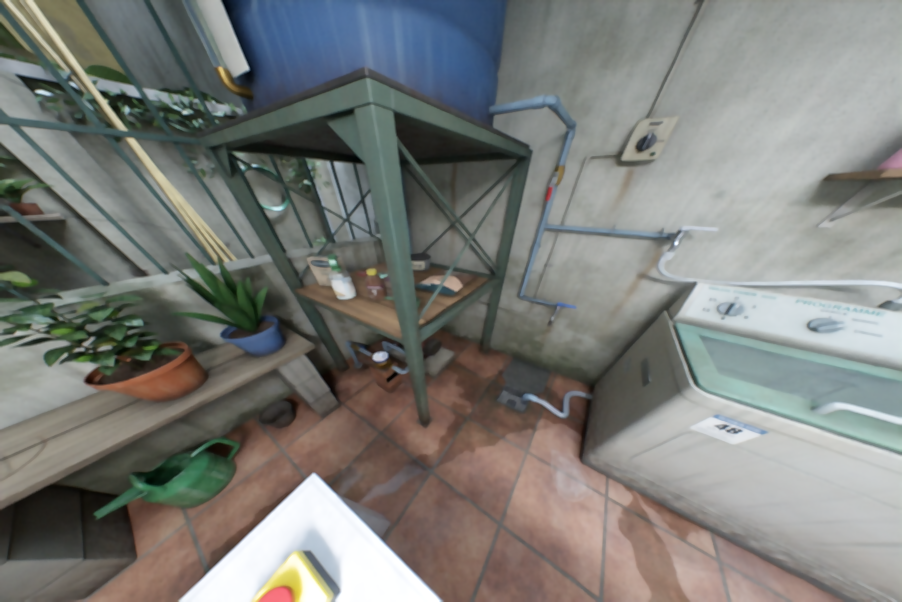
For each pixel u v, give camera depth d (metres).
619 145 0.670
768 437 0.443
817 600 0.612
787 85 0.484
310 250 1.060
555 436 1.016
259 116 0.417
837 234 0.558
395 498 0.810
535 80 0.686
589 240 0.859
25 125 0.495
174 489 0.702
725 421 0.470
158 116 0.623
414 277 1.072
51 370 0.583
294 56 0.365
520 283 1.137
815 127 0.494
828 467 0.417
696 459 0.565
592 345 1.121
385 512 0.775
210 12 0.353
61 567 0.544
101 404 0.617
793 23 0.445
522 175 0.796
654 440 0.605
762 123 0.525
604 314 0.996
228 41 0.368
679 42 0.522
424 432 1.031
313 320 1.075
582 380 1.293
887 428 0.381
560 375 1.350
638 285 0.858
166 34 0.585
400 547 0.699
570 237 0.888
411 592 0.259
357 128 0.329
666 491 0.695
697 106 0.559
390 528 0.739
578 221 0.842
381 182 0.352
